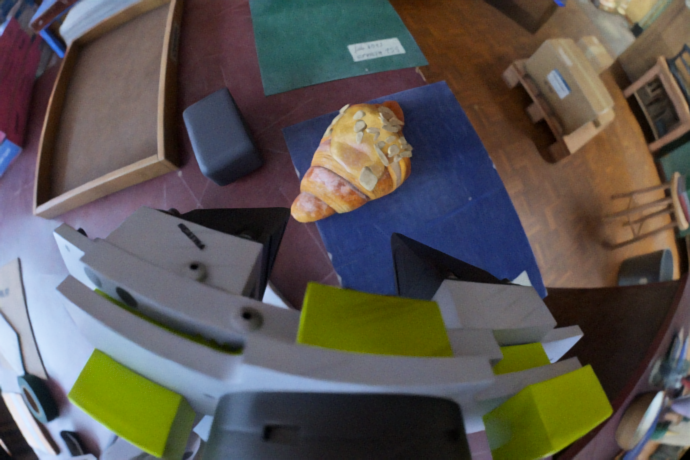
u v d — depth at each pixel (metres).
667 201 0.635
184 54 0.316
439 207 0.271
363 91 0.312
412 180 0.278
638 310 0.350
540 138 1.234
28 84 0.264
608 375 0.257
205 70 0.308
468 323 0.060
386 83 0.319
